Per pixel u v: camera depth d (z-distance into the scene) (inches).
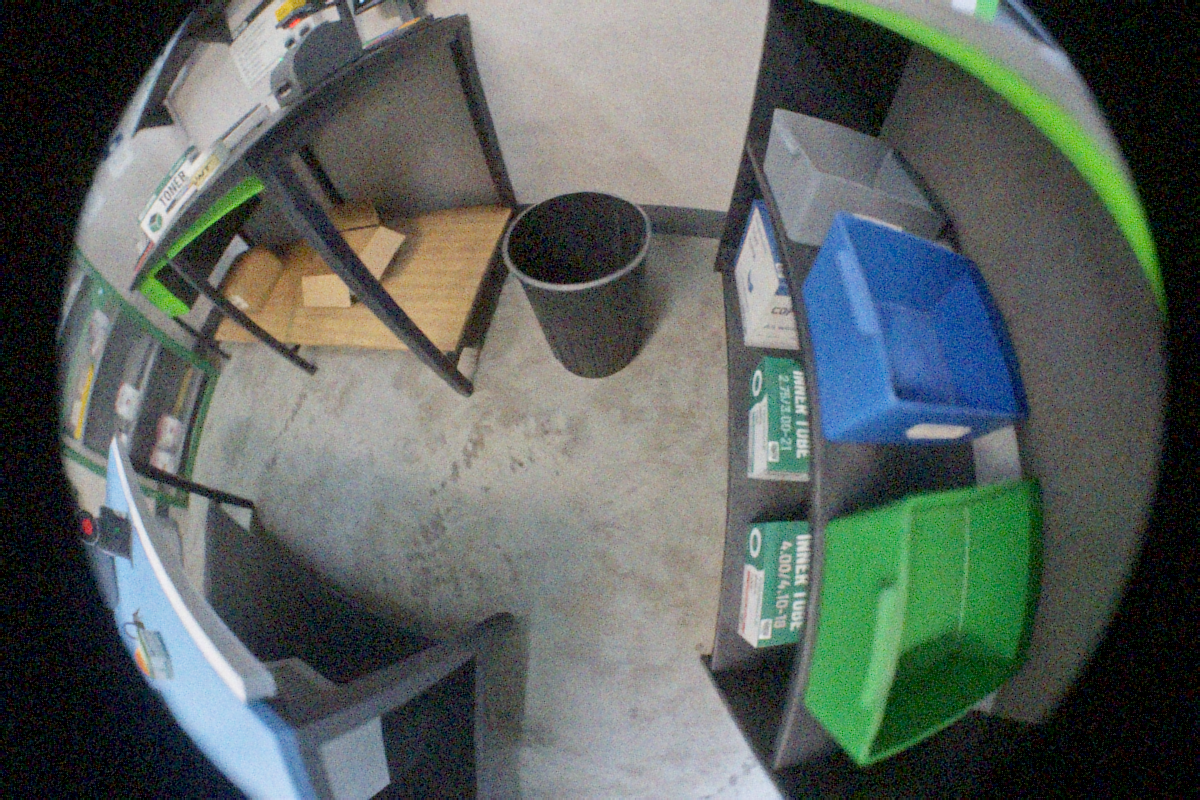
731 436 30.95
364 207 33.91
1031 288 8.55
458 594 29.49
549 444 36.27
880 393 10.08
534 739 21.90
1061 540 4.59
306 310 39.30
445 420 37.90
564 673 25.83
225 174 7.47
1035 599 4.42
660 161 37.14
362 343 35.49
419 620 27.92
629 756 20.78
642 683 25.10
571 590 29.78
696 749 20.68
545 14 20.30
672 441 35.78
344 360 42.56
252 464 35.58
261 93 18.35
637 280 26.58
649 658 26.33
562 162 38.55
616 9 19.77
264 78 16.40
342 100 12.42
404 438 37.11
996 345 11.01
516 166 39.26
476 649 19.61
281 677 12.22
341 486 34.51
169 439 29.56
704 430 36.08
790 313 28.74
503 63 25.51
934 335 16.62
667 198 42.43
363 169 37.21
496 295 45.20
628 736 22.11
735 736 20.99
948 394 14.87
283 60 8.08
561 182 41.60
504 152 37.13
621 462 35.13
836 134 19.21
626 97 29.52
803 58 17.14
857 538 10.13
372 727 13.99
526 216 27.34
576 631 27.90
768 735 10.86
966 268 12.89
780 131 17.36
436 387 39.78
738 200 33.56
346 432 37.66
